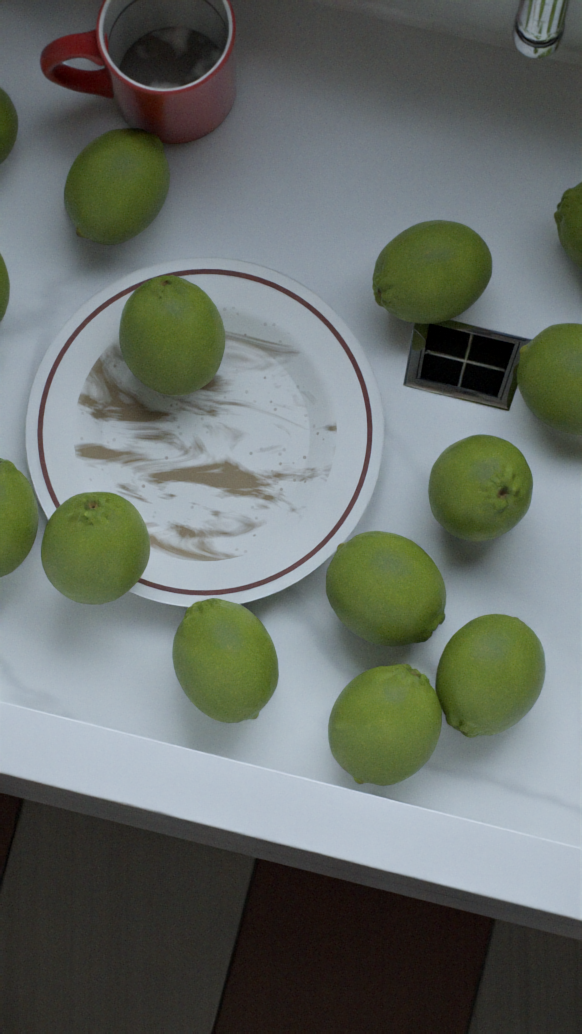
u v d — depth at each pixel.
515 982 2.214
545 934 2.221
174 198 1.615
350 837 1.342
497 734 1.551
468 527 1.521
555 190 1.612
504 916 1.500
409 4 1.618
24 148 1.622
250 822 1.344
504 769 1.547
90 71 1.604
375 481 1.559
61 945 2.225
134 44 1.625
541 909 1.334
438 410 1.588
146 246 1.609
